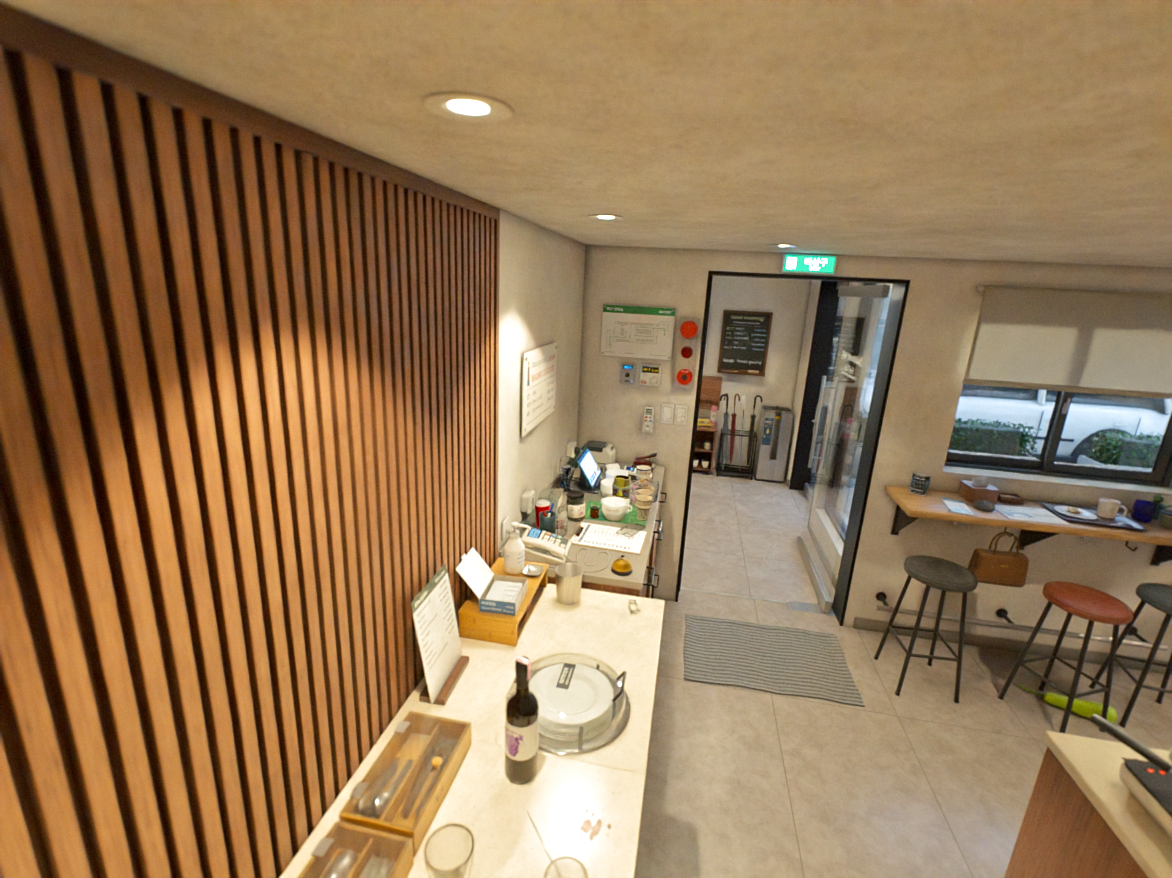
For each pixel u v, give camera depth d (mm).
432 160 1088
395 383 1249
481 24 499
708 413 6231
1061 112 645
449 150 995
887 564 3256
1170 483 2975
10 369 539
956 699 2795
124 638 696
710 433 6270
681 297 3096
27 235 542
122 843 703
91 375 613
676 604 3547
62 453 592
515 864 1056
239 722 882
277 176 865
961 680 2968
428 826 1107
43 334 564
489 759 1285
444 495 1566
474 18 488
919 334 2916
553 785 1227
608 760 1299
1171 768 1209
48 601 592
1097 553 3022
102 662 656
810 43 503
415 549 1423
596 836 1118
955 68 540
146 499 691
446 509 1604
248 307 818
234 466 821
